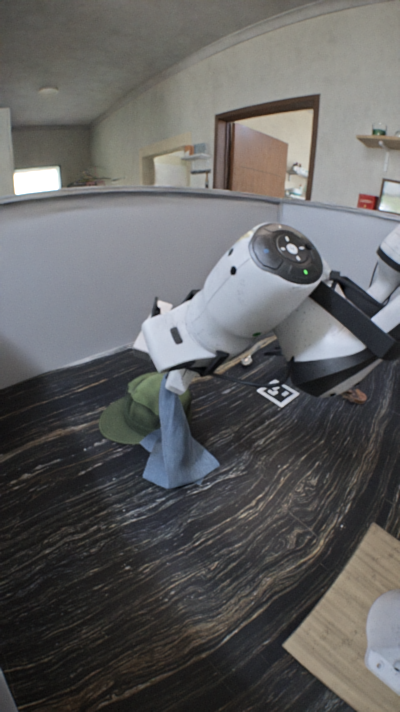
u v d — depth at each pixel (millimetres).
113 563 405
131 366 932
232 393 819
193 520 485
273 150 2232
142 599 356
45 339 839
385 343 206
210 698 231
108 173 3470
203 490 543
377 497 504
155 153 2524
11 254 653
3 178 1394
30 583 352
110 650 283
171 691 239
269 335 1159
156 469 583
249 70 1360
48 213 665
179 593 368
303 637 291
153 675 257
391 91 847
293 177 2905
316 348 262
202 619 332
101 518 477
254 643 298
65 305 835
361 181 1236
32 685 216
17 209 604
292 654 274
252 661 274
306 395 814
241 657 281
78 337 918
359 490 525
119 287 934
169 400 520
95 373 892
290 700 219
